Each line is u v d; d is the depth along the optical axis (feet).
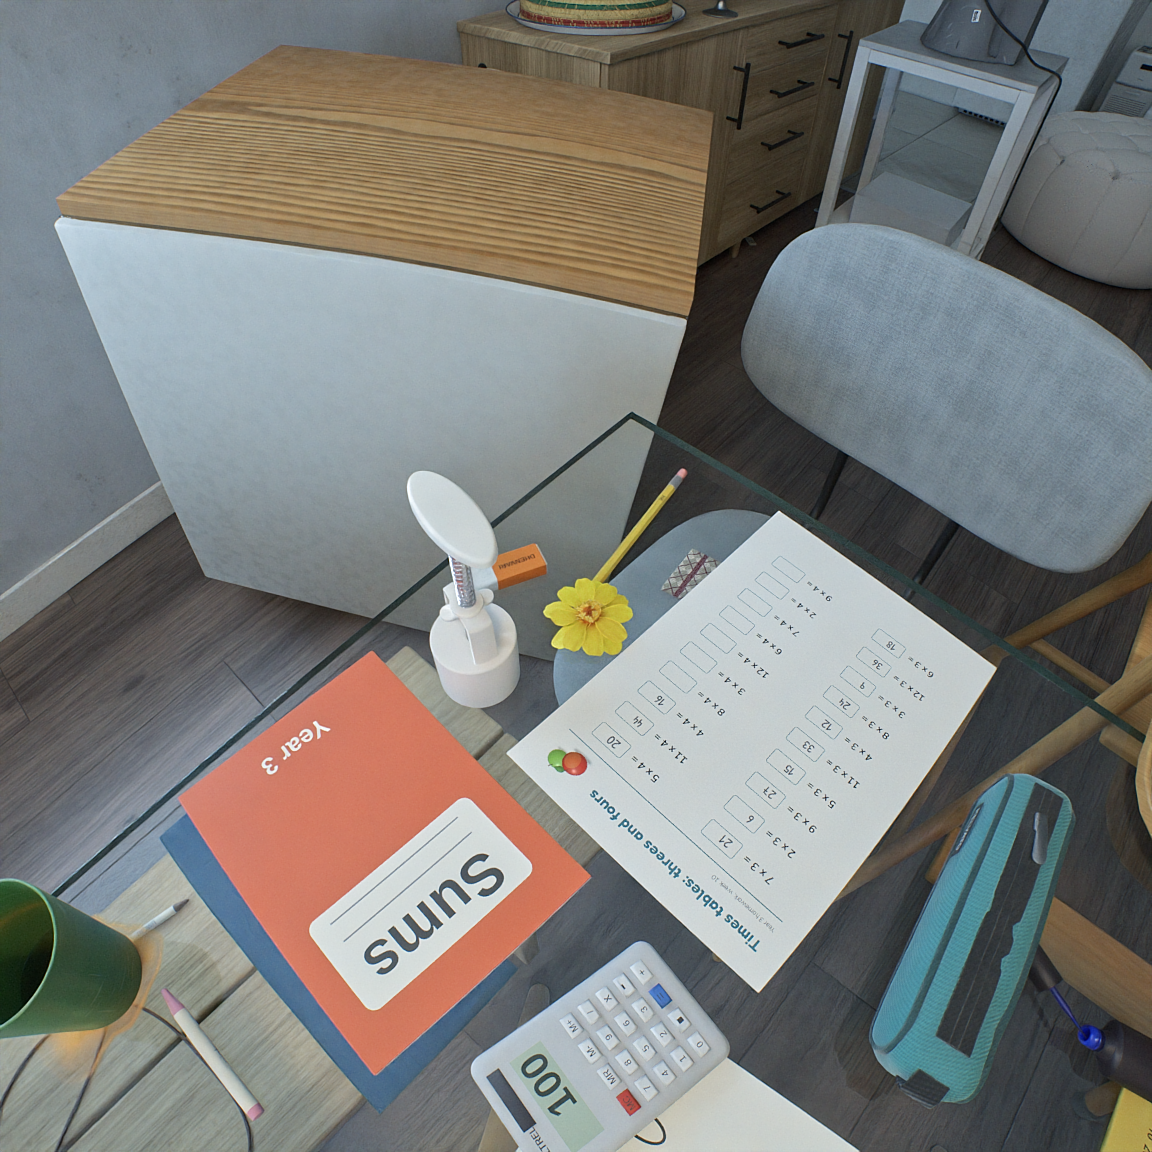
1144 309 7.115
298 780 1.448
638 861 1.369
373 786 1.444
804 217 7.952
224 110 2.920
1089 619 4.592
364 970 1.229
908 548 4.964
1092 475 2.111
